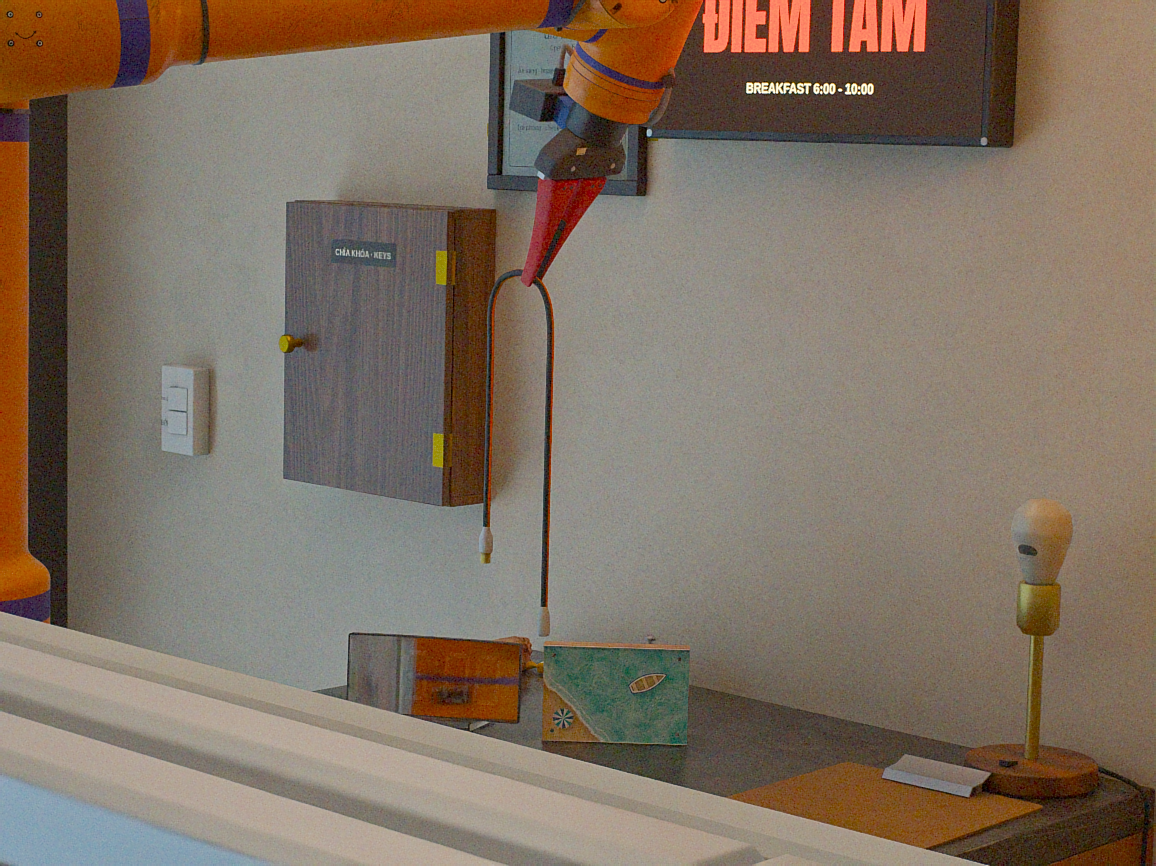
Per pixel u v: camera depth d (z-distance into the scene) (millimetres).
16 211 2188
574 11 2279
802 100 2654
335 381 3149
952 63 2519
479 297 3039
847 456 2703
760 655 2807
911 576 2656
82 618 3704
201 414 3450
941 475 2620
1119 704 2491
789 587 2771
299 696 167
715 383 2825
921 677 2656
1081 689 2520
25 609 2211
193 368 3442
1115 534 2480
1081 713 2522
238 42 2135
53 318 3659
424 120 3123
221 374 3437
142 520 3585
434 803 143
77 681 170
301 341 3188
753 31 2693
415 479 3059
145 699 165
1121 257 2453
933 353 2616
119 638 3644
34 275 3628
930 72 2538
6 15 2018
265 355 3369
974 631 2605
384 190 3183
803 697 2769
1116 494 2476
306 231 3167
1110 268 2463
